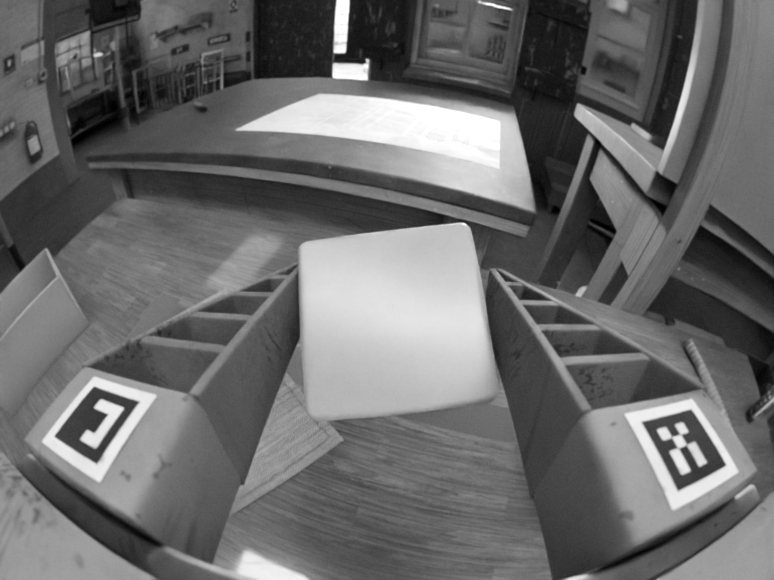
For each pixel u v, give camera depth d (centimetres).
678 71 124.5
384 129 51.4
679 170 26.0
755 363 74.2
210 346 5.4
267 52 441.0
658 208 32.5
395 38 188.6
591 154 63.9
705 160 21.3
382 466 20.7
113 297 28.4
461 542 16.9
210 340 6.7
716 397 22.8
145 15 347.7
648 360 5.0
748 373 26.5
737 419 21.4
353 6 170.7
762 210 21.2
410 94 79.2
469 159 44.5
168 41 400.8
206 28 376.1
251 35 396.6
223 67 439.2
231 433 5.0
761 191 19.8
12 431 13.5
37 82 111.4
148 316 27.3
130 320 26.7
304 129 49.8
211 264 33.4
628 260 39.3
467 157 45.0
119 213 41.0
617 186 51.3
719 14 9.0
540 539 16.6
